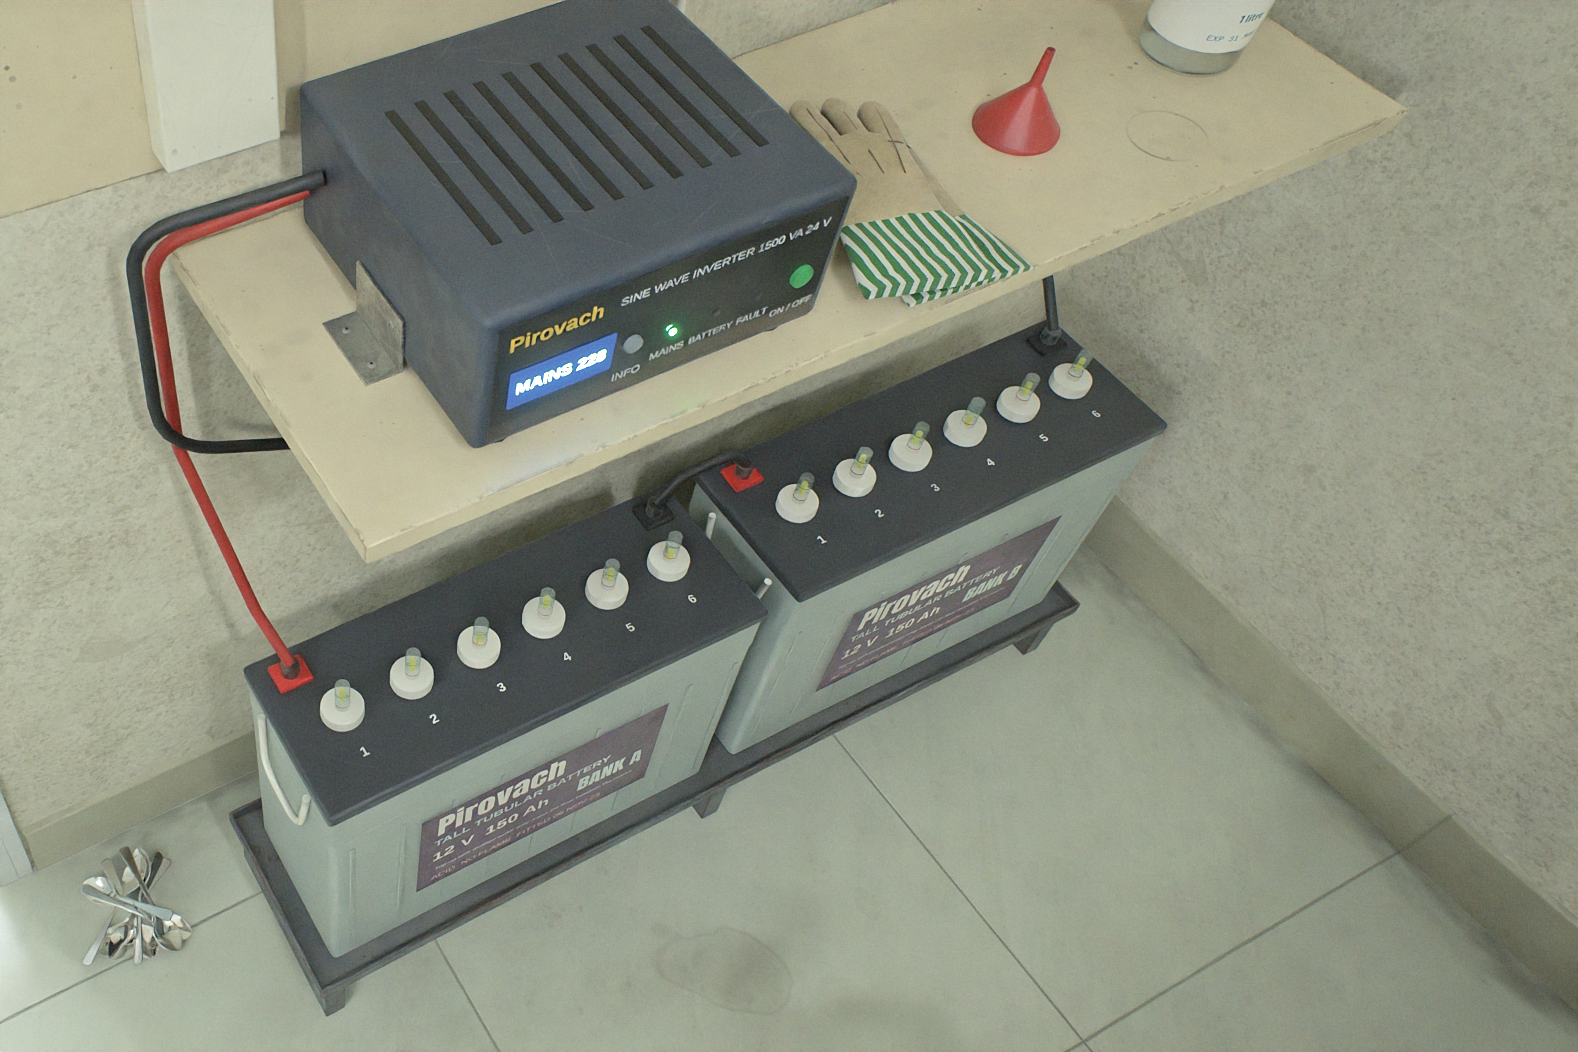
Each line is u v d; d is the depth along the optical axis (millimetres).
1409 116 1563
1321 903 1864
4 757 1615
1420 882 1886
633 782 1721
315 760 1406
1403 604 1778
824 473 1634
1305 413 1791
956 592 1771
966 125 1289
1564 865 1746
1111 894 1858
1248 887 1872
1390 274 1640
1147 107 1309
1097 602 2113
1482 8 1477
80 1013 1724
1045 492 1670
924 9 1384
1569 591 1614
